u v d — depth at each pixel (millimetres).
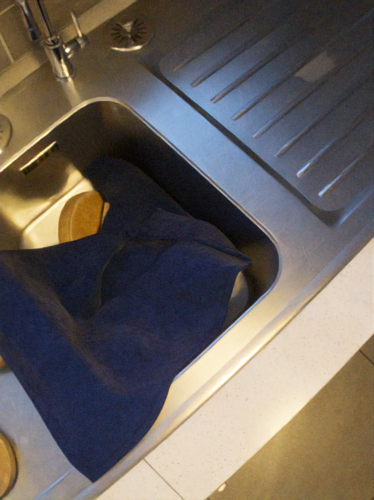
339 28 743
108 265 735
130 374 609
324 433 1373
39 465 719
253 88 706
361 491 1313
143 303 703
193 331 669
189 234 717
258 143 677
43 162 723
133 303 703
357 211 633
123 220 750
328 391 1411
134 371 613
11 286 607
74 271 706
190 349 639
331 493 1316
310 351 582
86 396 563
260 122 688
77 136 738
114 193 766
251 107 694
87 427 553
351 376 1423
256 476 1341
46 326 591
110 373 601
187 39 738
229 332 589
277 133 681
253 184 648
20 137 680
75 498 531
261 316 594
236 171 654
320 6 759
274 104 697
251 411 562
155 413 555
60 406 567
